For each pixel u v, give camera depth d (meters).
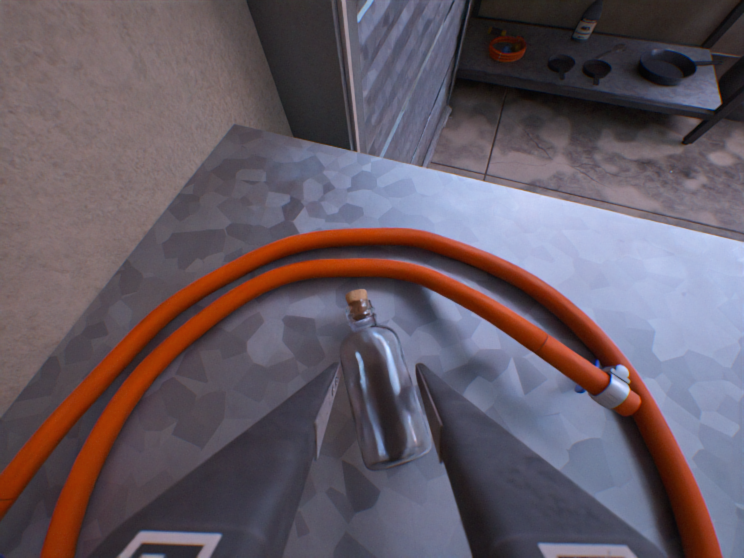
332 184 0.259
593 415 0.173
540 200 0.241
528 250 0.222
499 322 0.168
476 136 1.553
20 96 0.156
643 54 1.453
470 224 0.234
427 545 0.151
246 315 0.210
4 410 0.190
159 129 0.232
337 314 0.207
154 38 0.209
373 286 0.215
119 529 0.061
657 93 1.387
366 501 0.160
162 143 0.238
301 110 0.367
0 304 0.173
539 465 0.081
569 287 0.208
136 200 0.232
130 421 0.183
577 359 0.154
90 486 0.162
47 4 0.155
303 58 0.304
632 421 0.170
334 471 0.166
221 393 0.187
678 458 0.150
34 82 0.159
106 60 0.187
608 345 0.176
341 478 0.165
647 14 1.527
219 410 0.183
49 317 0.199
